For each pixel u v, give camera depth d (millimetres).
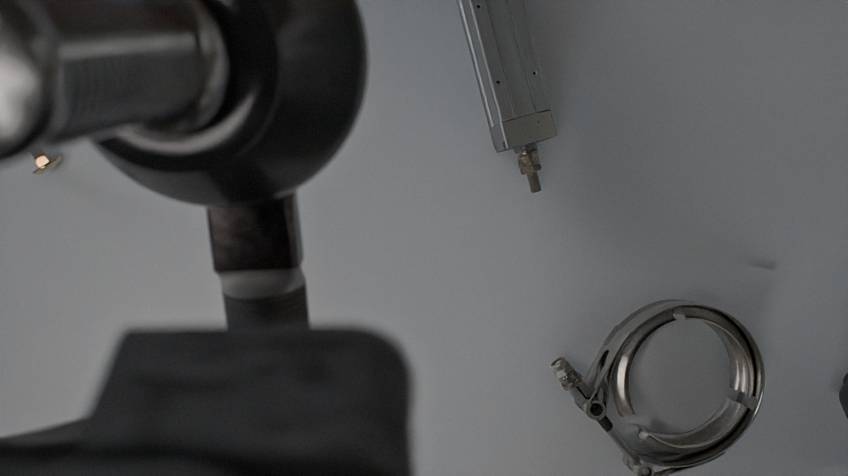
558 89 453
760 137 469
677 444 463
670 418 470
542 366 459
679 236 466
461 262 450
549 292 458
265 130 97
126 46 60
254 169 103
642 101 459
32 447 77
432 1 442
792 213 474
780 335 476
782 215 473
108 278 427
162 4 79
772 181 471
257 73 88
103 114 58
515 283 455
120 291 428
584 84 454
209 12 82
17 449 74
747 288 472
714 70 464
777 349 476
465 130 447
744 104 467
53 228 423
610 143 458
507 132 412
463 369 453
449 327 451
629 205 461
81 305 426
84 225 424
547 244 456
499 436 458
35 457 77
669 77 460
